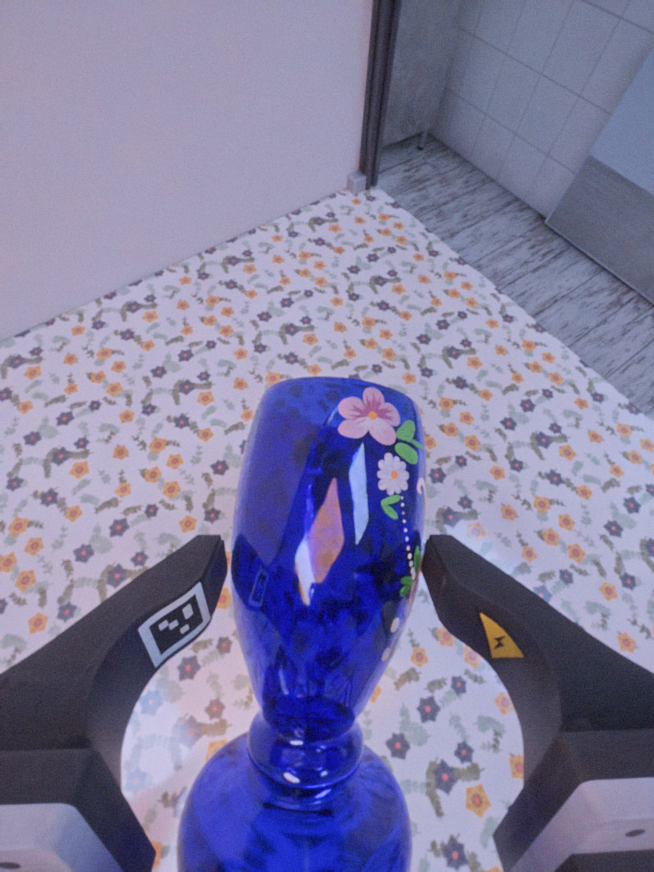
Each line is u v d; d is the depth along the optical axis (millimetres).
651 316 1419
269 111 320
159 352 335
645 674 72
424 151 1810
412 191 1679
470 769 220
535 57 1347
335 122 366
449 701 234
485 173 1753
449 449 305
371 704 232
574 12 1196
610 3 1120
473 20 1443
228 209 369
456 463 300
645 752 51
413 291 376
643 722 63
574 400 329
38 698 64
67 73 230
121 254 338
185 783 213
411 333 354
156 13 233
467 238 1563
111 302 357
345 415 103
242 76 288
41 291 321
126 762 216
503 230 1592
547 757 55
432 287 379
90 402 312
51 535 267
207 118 296
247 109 308
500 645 91
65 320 346
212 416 310
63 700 63
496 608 90
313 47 302
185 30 248
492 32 1413
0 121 228
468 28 1472
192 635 97
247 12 260
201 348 338
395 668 240
